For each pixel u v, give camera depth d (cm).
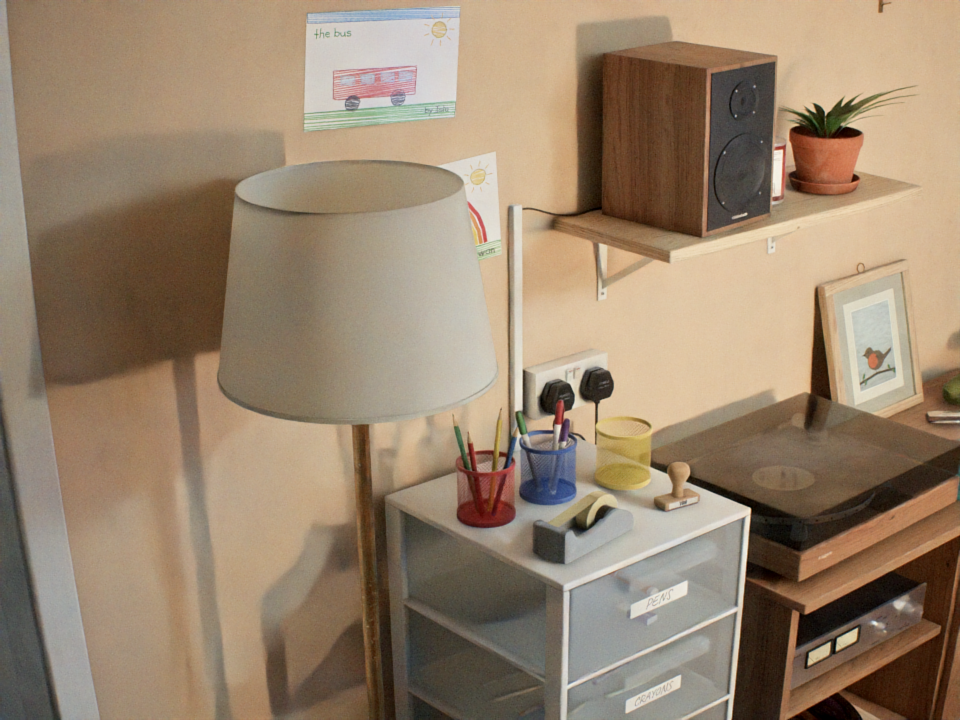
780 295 288.7
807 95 277.1
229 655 232.9
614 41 244.2
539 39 234.7
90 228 197.9
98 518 211.4
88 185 195.9
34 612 208.7
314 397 188.2
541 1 232.7
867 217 298.7
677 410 279.9
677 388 278.1
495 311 245.6
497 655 229.1
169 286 207.9
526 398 253.8
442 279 189.0
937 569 277.0
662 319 270.2
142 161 199.7
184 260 208.2
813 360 301.1
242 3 201.6
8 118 184.4
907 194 263.3
